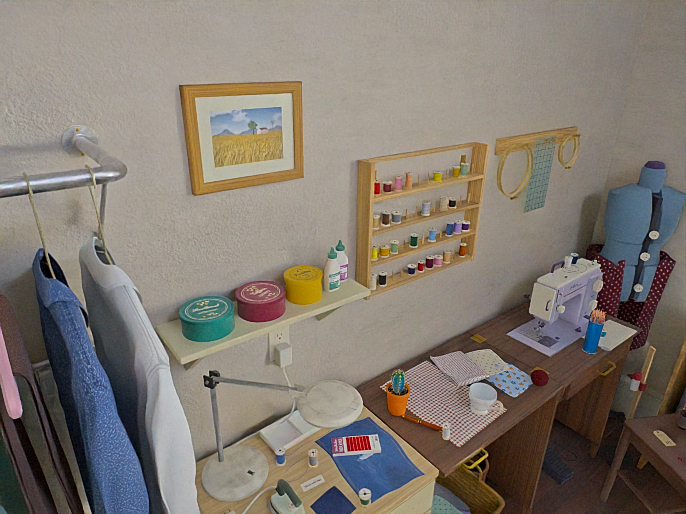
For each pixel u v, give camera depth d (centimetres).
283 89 113.1
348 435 143.1
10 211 89.4
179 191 108.0
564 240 235.9
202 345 107.7
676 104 210.7
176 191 107.6
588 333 185.3
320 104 123.4
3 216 89.0
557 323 208.0
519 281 221.3
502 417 154.0
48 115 88.1
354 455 135.8
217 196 114.2
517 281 220.1
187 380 126.3
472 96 158.6
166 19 94.8
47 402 101.7
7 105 83.9
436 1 135.7
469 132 163.8
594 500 213.3
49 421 79.1
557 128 197.7
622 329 203.5
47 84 86.4
